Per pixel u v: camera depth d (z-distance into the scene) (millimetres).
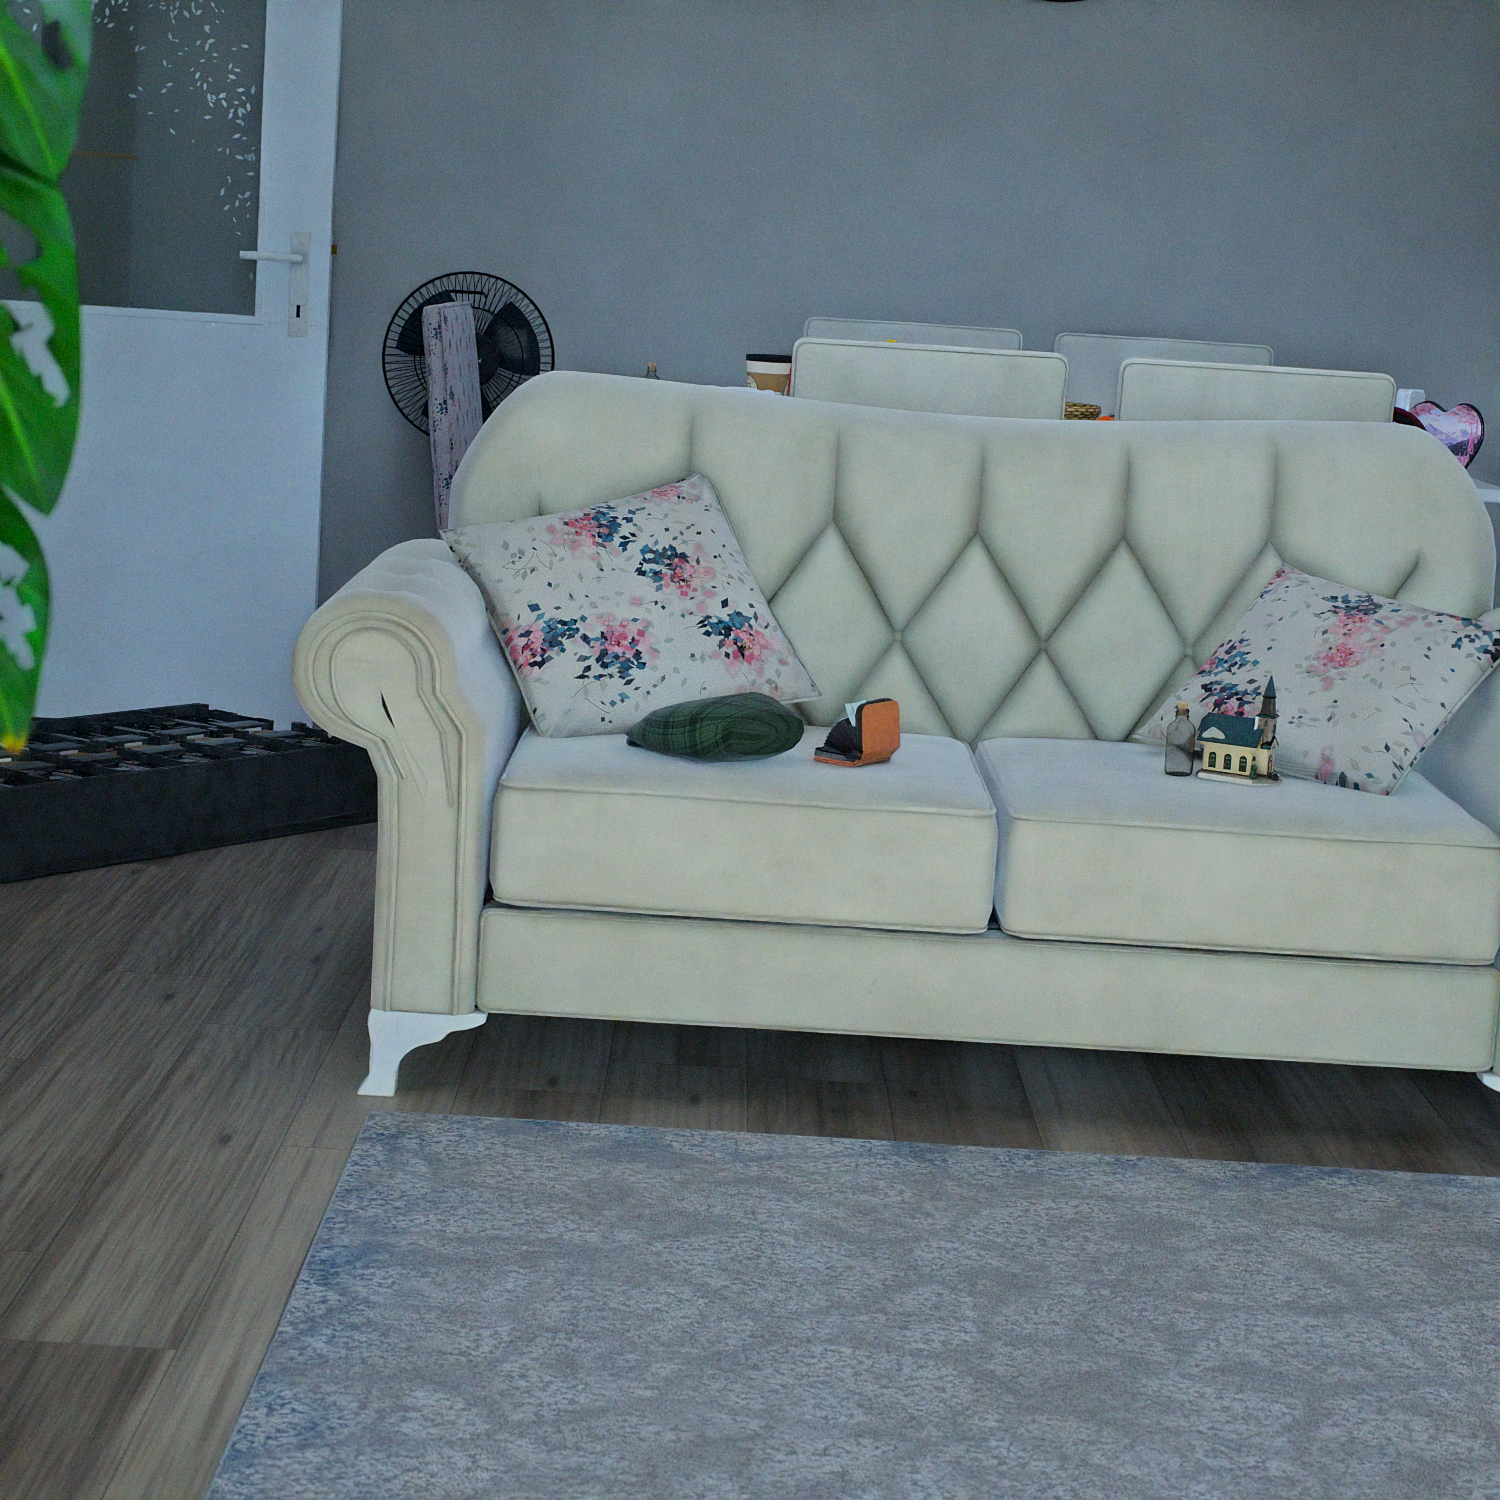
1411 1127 4325
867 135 7047
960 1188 3879
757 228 7079
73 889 5269
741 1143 4011
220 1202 3674
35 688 1486
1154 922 4113
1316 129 7048
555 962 4148
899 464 4750
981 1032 4163
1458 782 4482
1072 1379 3245
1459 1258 3728
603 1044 4491
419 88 7028
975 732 4799
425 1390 3101
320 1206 3683
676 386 4822
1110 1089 4423
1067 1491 2951
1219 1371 3296
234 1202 3677
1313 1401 3226
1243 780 4349
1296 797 4285
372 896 5361
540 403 4750
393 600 4063
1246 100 7038
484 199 7067
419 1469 2906
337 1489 2848
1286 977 4152
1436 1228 3839
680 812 4095
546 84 7027
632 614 4519
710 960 4146
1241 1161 4109
